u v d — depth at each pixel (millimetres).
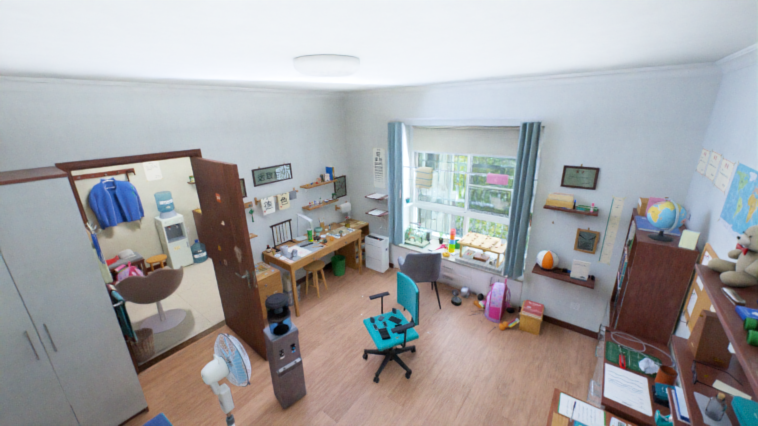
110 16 890
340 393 2695
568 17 1023
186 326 3613
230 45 1295
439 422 2421
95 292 2144
